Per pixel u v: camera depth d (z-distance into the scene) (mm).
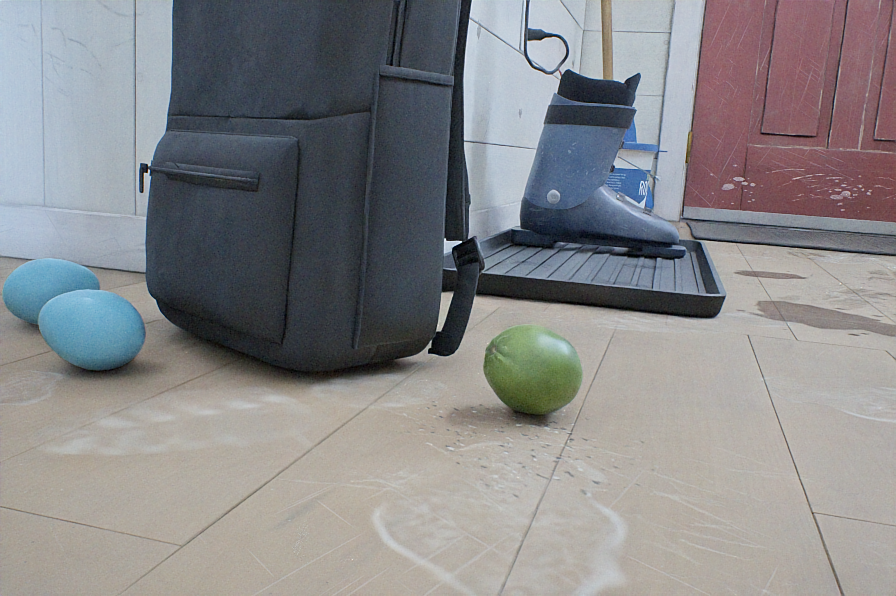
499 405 593
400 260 617
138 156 1032
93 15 1020
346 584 338
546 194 1542
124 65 1018
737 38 2564
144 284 974
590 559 373
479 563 362
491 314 927
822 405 647
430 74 617
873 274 1555
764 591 354
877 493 473
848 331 964
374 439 507
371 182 596
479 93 1473
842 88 2504
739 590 354
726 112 2604
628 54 2658
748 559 383
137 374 612
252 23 628
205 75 676
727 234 2186
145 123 1023
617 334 864
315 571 347
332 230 591
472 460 483
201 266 633
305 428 520
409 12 598
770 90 2563
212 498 411
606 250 1625
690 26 2577
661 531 406
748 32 2553
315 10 574
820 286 1339
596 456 503
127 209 1047
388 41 593
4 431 482
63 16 1032
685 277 1304
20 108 1071
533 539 389
